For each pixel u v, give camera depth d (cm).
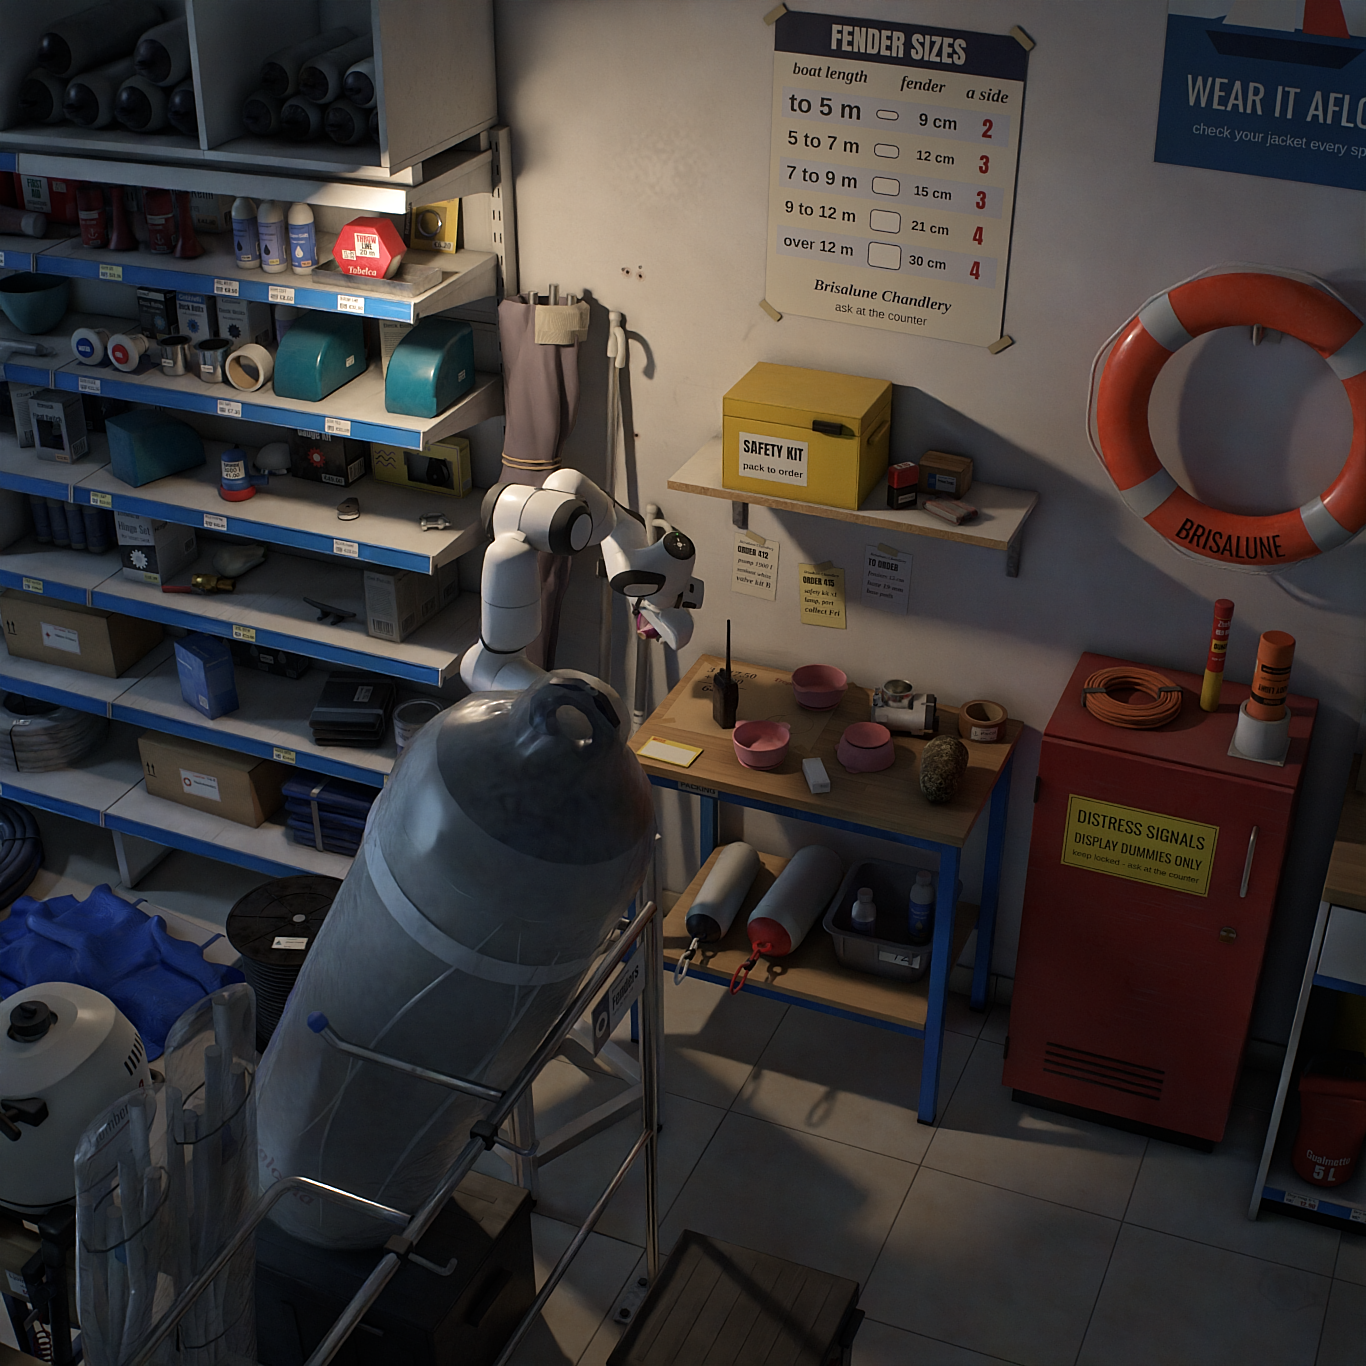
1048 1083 412.5
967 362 379.5
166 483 439.4
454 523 419.9
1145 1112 405.7
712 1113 423.2
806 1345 326.2
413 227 405.5
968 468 383.5
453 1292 336.4
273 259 392.0
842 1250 388.1
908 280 375.5
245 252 394.4
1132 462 363.0
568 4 374.9
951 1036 445.0
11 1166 281.8
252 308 426.8
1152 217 349.9
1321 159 331.8
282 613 443.0
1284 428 359.6
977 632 409.0
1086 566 391.0
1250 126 334.0
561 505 346.1
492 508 350.7
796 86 364.6
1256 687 358.3
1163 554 382.7
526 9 379.0
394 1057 290.3
